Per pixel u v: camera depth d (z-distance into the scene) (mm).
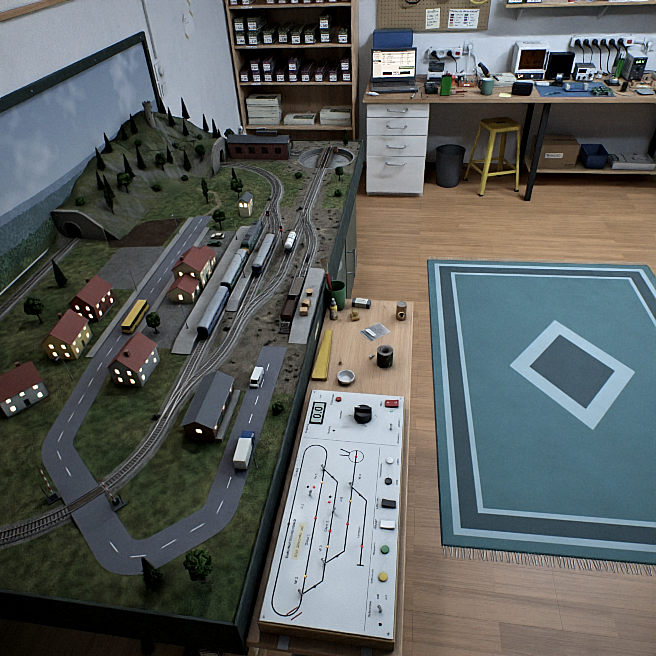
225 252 1895
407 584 1789
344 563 1039
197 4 3216
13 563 1031
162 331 1581
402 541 1116
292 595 995
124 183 2162
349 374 1508
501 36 3824
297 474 1206
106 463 1210
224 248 1952
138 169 2314
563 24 3722
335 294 1706
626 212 3763
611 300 2961
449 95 3584
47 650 1513
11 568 1024
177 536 1060
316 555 1054
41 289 1789
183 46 3058
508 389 2464
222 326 1588
